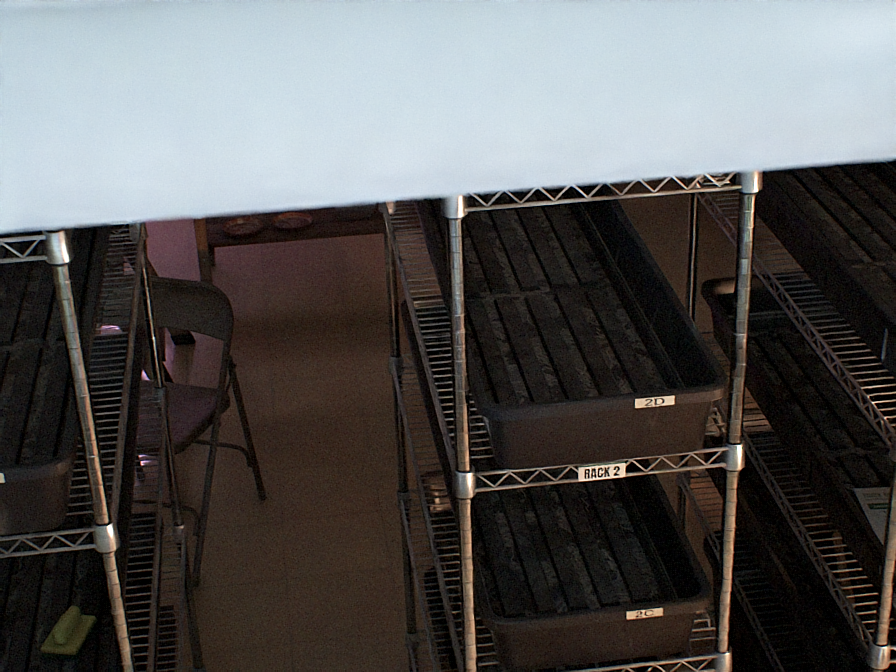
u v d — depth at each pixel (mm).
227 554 4627
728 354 3561
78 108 223
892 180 3370
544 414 2326
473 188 266
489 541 2942
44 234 2087
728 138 250
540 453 2390
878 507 2997
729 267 6324
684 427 2400
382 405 5402
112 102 223
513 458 2390
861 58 236
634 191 7098
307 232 6109
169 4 216
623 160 255
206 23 218
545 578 2835
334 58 224
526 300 2928
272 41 221
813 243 2857
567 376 2648
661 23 228
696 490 4852
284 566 4563
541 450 2387
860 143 261
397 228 6123
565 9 224
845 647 3233
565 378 2642
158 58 220
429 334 3658
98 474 2265
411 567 3929
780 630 3979
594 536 2959
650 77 233
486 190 274
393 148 239
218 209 262
